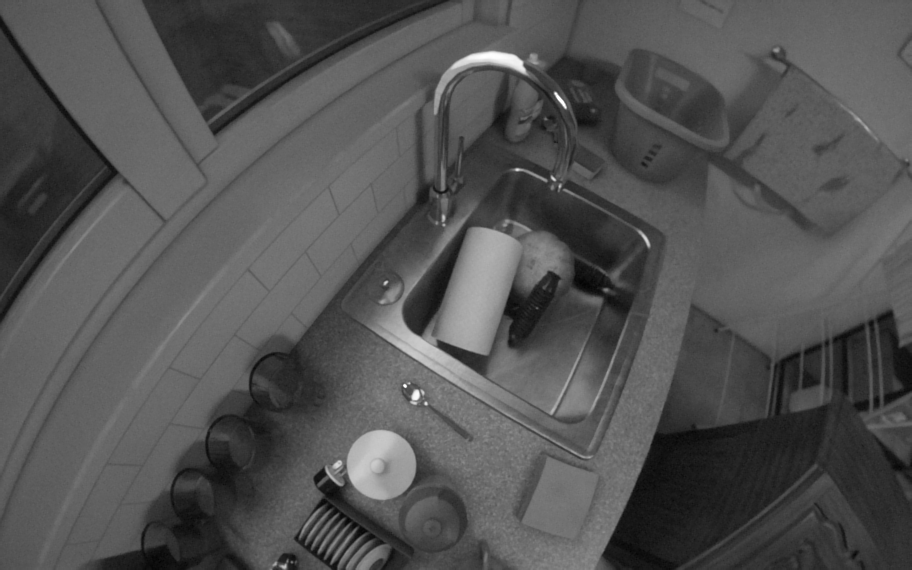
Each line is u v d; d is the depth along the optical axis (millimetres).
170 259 284
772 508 384
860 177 567
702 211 714
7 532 121
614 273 781
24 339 148
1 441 128
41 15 71
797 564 339
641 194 719
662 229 674
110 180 205
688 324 1569
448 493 307
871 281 774
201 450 395
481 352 609
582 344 727
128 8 131
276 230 323
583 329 743
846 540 286
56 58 98
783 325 1275
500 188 746
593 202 691
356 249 555
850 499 301
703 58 748
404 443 409
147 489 305
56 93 112
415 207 662
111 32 124
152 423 289
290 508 412
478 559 376
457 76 357
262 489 420
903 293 467
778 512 371
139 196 219
